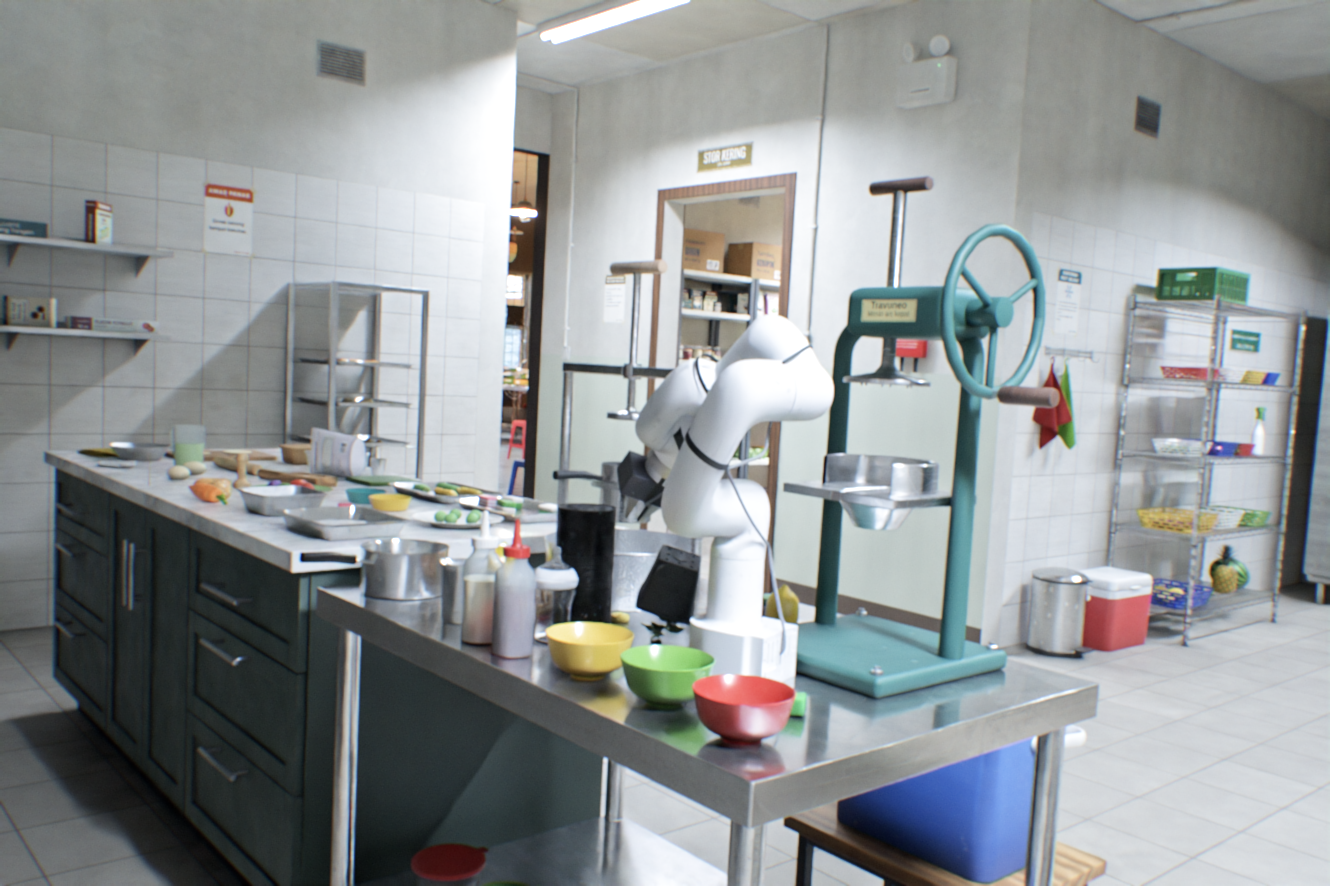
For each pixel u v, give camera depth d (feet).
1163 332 19.453
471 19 18.496
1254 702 14.792
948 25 16.961
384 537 7.465
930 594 17.340
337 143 17.217
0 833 8.914
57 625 11.090
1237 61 19.598
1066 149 16.871
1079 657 16.726
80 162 14.940
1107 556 18.933
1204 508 20.043
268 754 7.324
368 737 7.289
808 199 19.149
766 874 8.945
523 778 8.136
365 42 17.350
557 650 5.020
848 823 7.191
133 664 9.715
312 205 17.056
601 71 22.674
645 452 22.491
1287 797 11.329
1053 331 17.126
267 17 16.345
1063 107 16.706
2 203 14.402
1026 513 17.140
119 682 10.053
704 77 21.092
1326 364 21.809
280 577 7.133
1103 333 18.120
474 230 18.919
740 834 4.121
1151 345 19.216
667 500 4.986
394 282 18.060
